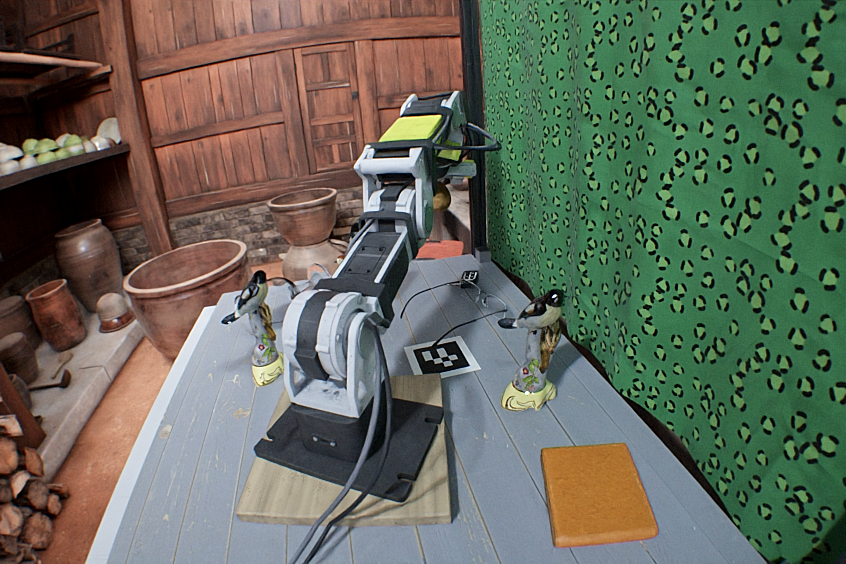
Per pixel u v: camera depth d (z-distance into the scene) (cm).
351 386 34.2
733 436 29.7
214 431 45.0
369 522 32.9
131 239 272.1
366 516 32.7
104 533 30.5
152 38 222.6
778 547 23.2
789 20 18.4
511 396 46.2
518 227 75.3
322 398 36.9
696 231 32.8
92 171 248.3
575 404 46.1
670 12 28.3
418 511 33.0
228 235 290.7
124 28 203.4
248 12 233.4
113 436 137.2
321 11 245.1
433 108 55.2
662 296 38.6
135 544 29.7
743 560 24.7
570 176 53.9
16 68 152.1
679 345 37.4
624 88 37.8
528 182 67.9
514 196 73.8
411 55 272.7
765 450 25.6
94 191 255.2
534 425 43.8
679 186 33.6
